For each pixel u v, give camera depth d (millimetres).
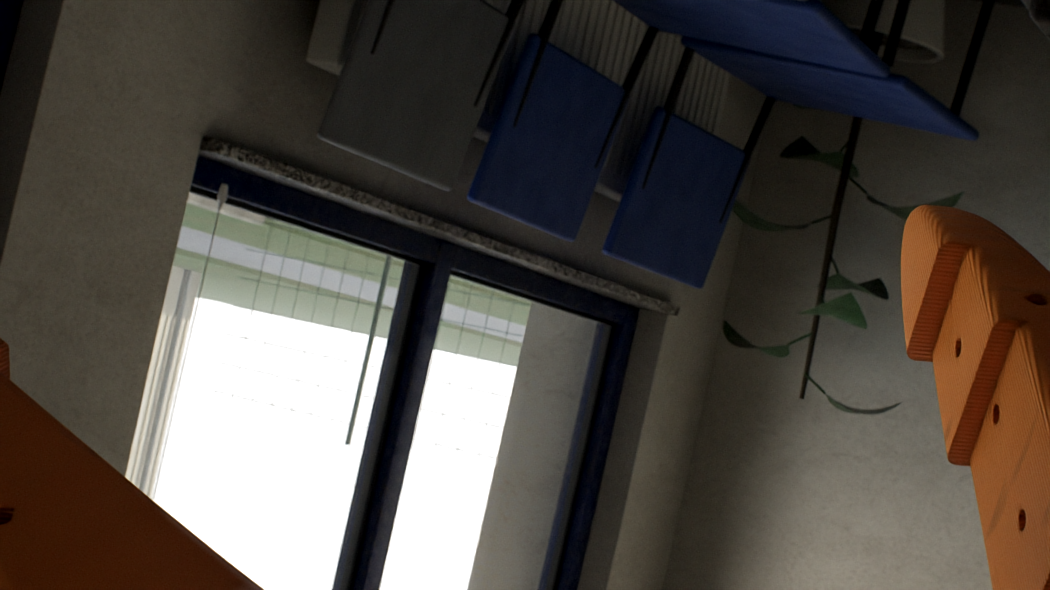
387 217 3417
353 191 3231
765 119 4103
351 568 3655
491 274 3856
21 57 2618
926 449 4479
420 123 3071
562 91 3444
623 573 4477
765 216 4694
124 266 2811
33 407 134
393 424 3666
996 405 157
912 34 4227
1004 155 4488
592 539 4440
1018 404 152
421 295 3675
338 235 3420
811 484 4573
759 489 4620
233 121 2970
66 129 2654
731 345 4689
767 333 4658
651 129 3777
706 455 4680
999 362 156
